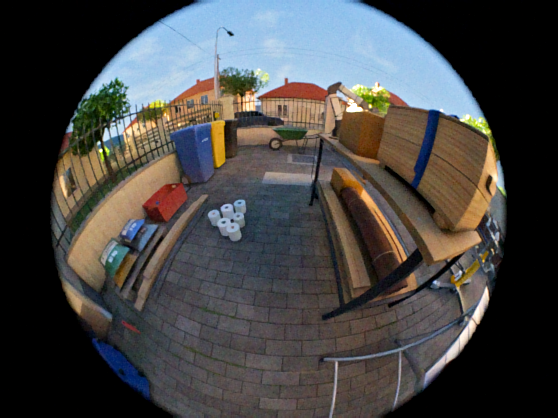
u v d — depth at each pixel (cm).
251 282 82.0
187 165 166.1
